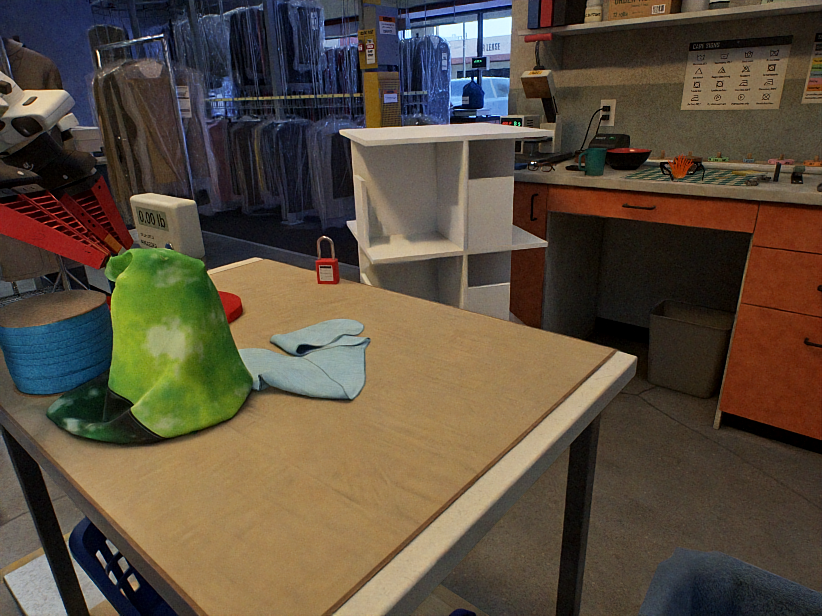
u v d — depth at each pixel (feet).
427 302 3.097
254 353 2.531
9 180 1.904
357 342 2.566
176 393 1.907
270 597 1.302
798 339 5.907
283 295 3.285
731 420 6.841
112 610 3.595
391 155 6.194
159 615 3.534
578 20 7.863
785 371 6.082
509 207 5.749
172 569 1.389
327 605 1.277
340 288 3.370
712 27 7.255
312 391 2.140
